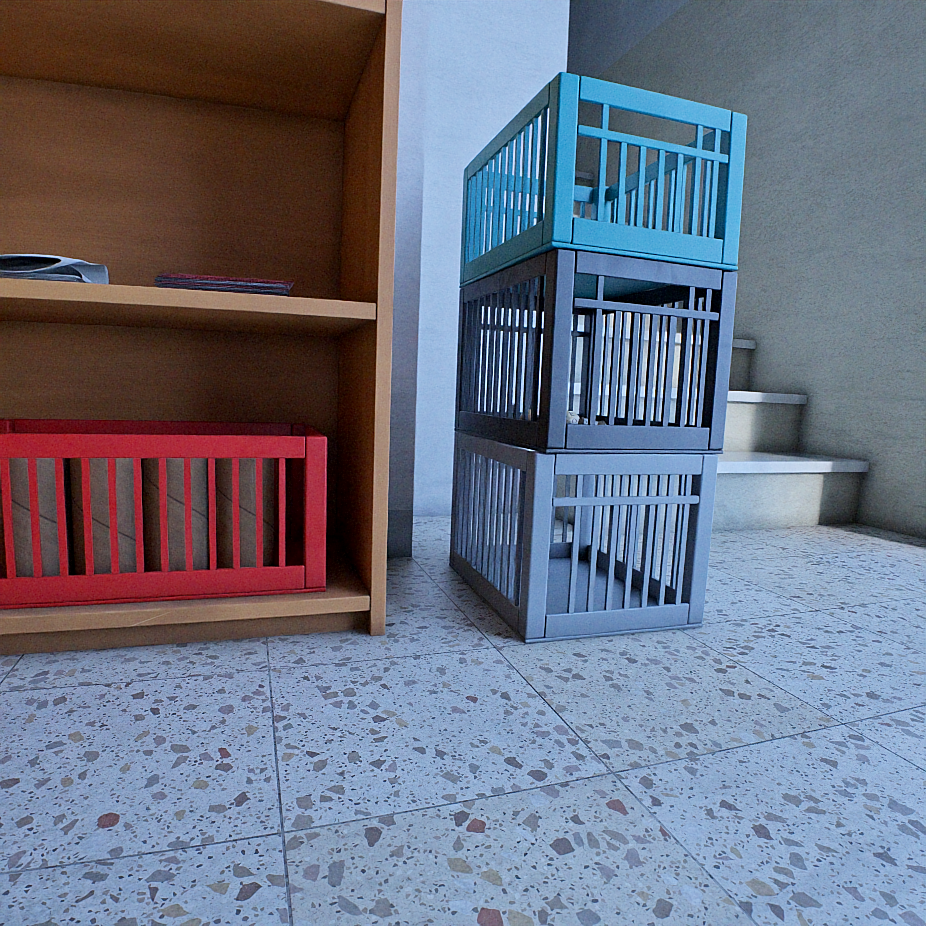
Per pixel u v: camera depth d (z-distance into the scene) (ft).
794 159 6.731
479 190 3.546
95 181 3.310
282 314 2.614
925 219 5.373
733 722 2.222
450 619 3.149
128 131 3.327
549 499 2.811
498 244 3.223
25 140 3.175
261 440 2.710
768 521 5.710
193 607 2.623
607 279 3.348
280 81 3.171
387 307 2.711
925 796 1.794
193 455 2.628
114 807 1.635
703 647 2.900
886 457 5.782
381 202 2.643
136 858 1.460
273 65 3.005
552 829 1.640
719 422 3.041
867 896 1.412
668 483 2.997
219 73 3.092
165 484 2.610
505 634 2.982
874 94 5.788
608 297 3.972
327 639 2.836
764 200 7.160
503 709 2.272
